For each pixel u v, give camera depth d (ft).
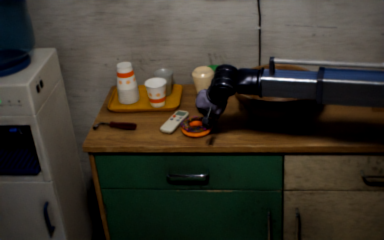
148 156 6.175
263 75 5.107
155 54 7.093
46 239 7.393
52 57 6.907
